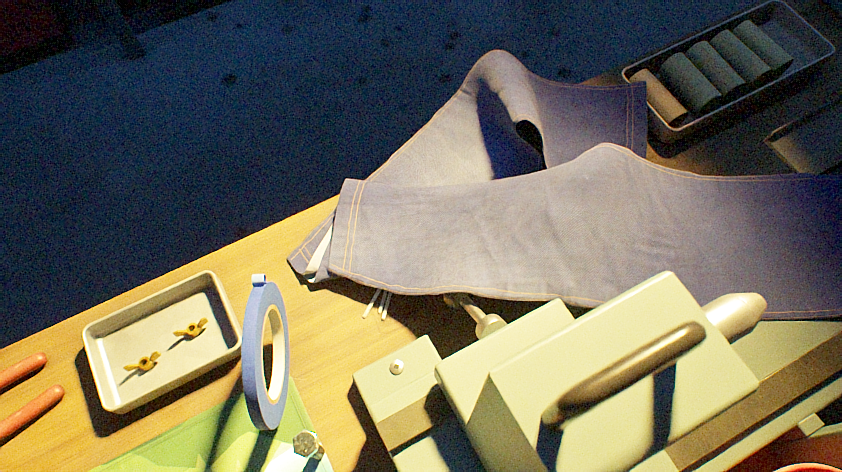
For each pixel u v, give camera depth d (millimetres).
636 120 661
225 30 1889
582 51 1839
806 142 578
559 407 240
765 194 556
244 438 531
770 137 578
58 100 1771
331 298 590
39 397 537
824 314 513
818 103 690
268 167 1663
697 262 526
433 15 1910
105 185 1641
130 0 1949
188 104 1761
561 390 278
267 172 1656
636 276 513
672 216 539
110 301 591
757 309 322
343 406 544
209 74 1811
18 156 1685
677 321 292
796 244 537
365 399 528
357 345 569
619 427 271
